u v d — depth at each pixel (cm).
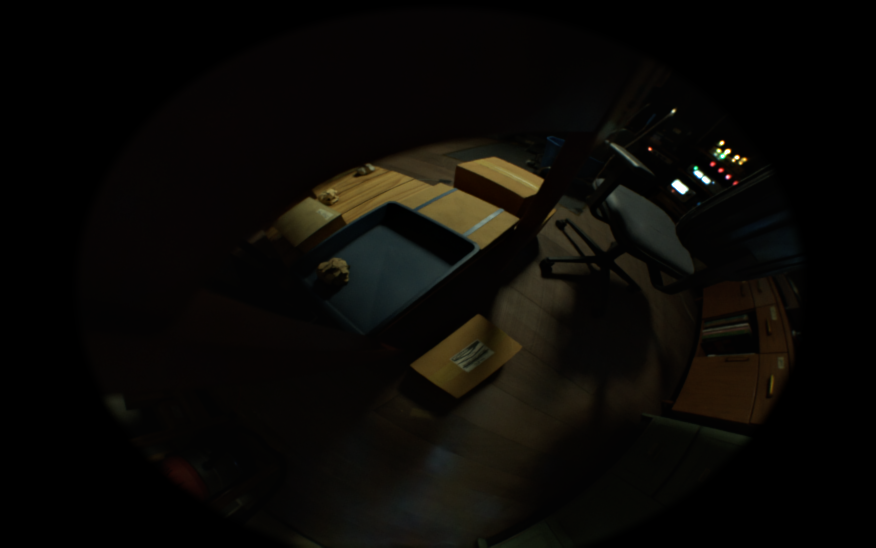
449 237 47.7
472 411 59.2
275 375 9.4
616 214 40.0
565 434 51.8
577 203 104.2
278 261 77.6
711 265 19.3
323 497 29.6
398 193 59.5
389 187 60.9
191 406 30.1
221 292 24.5
